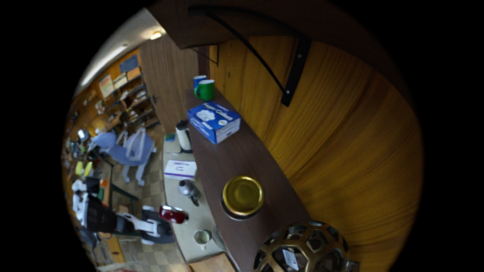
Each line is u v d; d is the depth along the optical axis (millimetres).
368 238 56
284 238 106
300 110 168
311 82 119
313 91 125
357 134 85
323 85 103
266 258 91
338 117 105
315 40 58
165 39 439
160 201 1259
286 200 235
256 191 143
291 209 223
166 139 765
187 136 586
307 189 213
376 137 56
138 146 1217
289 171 259
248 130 355
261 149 314
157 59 636
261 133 324
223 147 303
